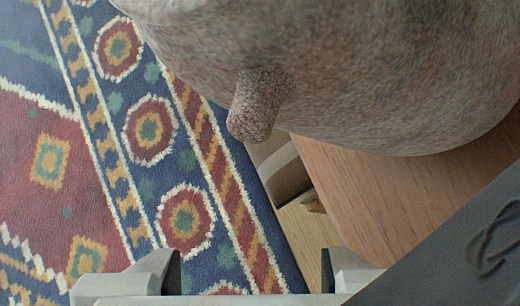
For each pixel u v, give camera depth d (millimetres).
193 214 1587
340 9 281
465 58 346
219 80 306
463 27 331
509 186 66
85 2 1822
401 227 489
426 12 304
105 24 1780
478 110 394
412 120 361
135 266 220
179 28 290
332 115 328
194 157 1604
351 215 508
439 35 319
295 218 1471
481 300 57
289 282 1453
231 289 1516
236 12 276
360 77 306
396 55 307
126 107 1716
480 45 351
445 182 478
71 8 1843
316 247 1441
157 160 1653
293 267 1453
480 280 59
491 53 365
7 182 1880
